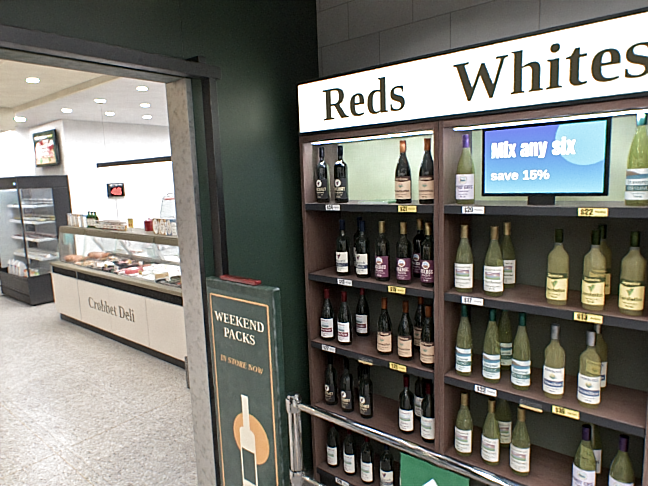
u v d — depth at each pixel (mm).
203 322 2178
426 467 1378
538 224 2045
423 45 2294
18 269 7563
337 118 2261
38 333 5787
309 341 2597
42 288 7160
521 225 2092
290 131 2569
